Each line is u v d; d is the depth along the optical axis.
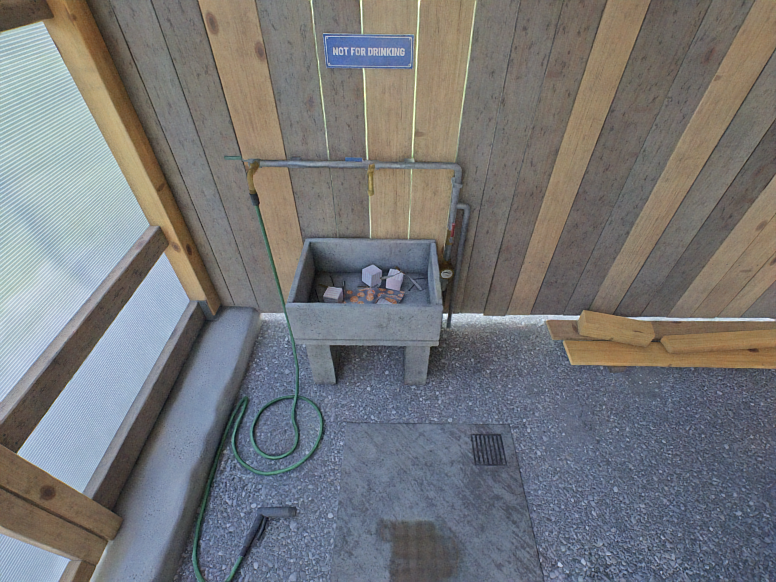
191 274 1.842
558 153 1.510
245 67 1.305
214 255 1.894
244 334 2.003
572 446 1.685
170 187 1.628
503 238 1.800
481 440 1.692
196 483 1.499
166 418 1.655
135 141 1.407
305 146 1.496
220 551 1.389
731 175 1.566
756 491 1.559
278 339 2.111
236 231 1.784
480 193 1.634
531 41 1.245
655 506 1.515
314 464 1.617
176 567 1.349
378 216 1.719
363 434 1.708
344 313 1.482
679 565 1.376
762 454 1.665
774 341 1.972
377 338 1.589
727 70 1.299
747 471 1.608
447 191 1.629
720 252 1.847
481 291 2.047
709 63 1.285
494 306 2.127
